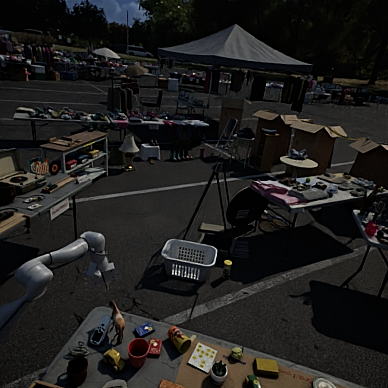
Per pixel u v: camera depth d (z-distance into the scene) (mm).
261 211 4617
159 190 5467
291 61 9999
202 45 10199
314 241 4423
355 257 4167
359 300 3411
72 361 1549
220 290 3290
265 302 3205
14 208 2936
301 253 4105
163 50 10836
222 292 3266
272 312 3092
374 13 34764
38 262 1217
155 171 6305
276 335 2847
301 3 43184
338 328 3017
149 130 9424
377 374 2643
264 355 1771
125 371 1606
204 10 45658
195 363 1675
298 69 9884
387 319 3213
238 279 3483
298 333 2900
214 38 10240
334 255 4152
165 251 3431
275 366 1686
